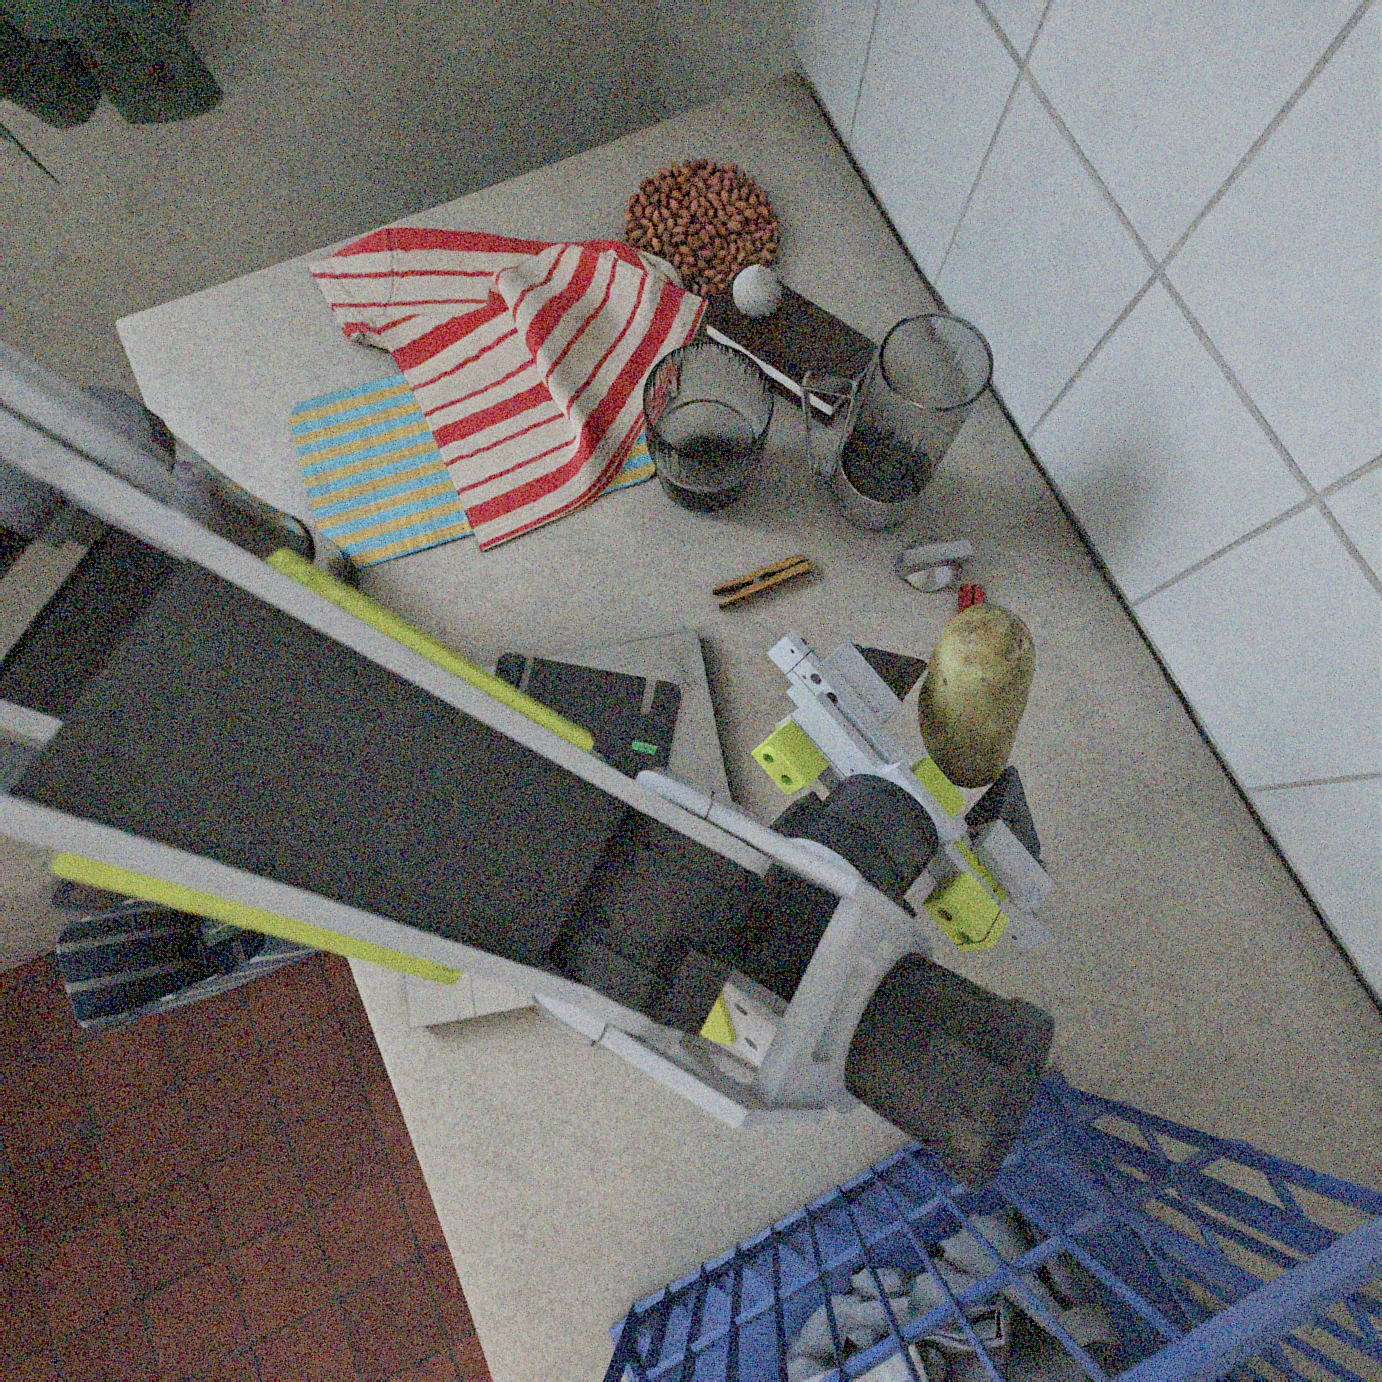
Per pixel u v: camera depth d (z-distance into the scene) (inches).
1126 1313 16.44
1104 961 18.08
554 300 20.62
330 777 5.87
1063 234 16.77
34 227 30.58
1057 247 17.07
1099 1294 15.67
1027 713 19.35
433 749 6.33
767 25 24.94
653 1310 16.30
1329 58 11.09
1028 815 14.58
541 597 19.94
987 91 17.13
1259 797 18.52
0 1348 47.42
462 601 19.91
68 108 25.73
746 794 18.89
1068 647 19.72
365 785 6.04
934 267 21.47
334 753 5.86
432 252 21.54
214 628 5.25
